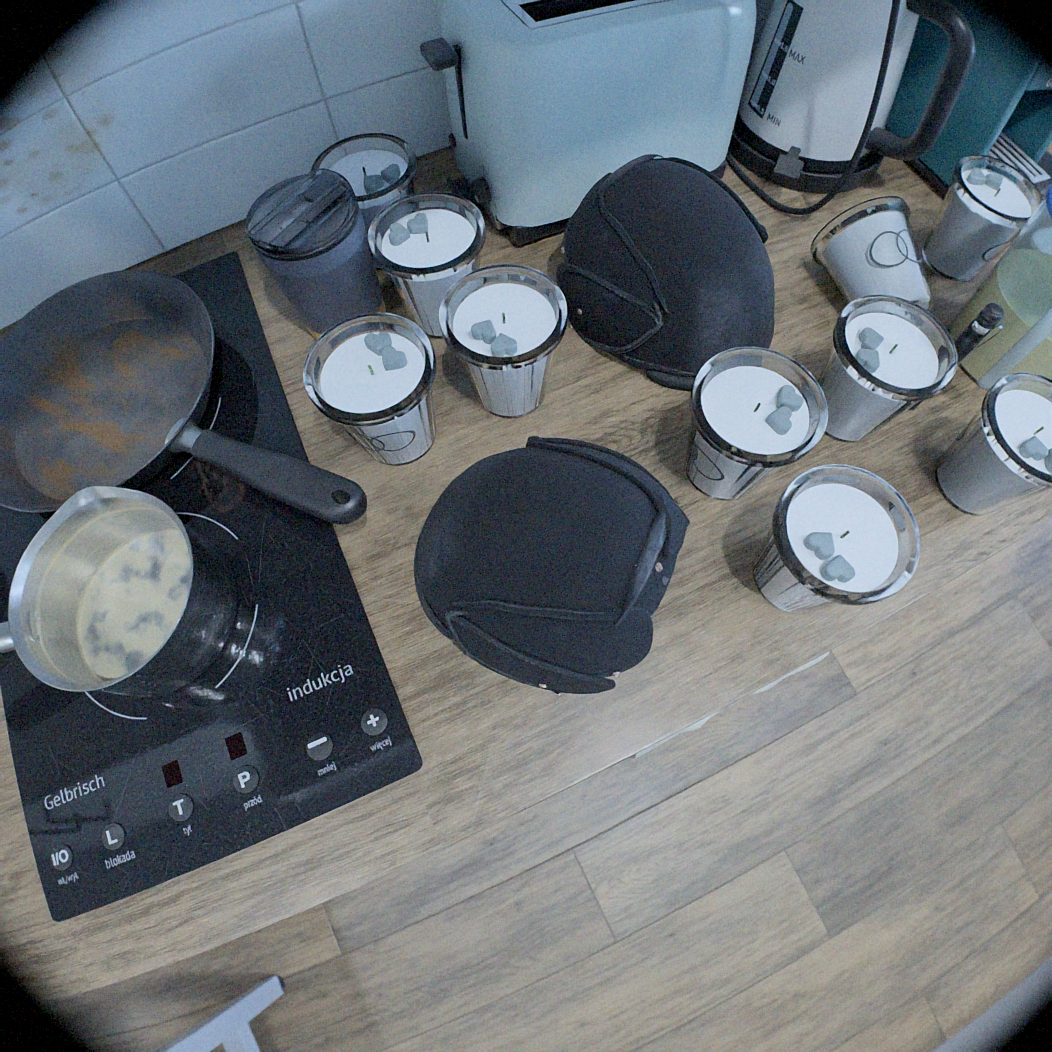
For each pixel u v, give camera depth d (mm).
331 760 392
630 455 477
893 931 1097
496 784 391
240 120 491
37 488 464
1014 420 391
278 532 452
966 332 401
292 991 1076
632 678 414
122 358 510
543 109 432
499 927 1122
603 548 329
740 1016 1052
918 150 505
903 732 1239
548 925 1122
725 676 414
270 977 1064
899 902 1117
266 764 391
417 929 1121
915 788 1197
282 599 433
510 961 1099
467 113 478
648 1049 1035
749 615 429
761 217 571
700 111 488
